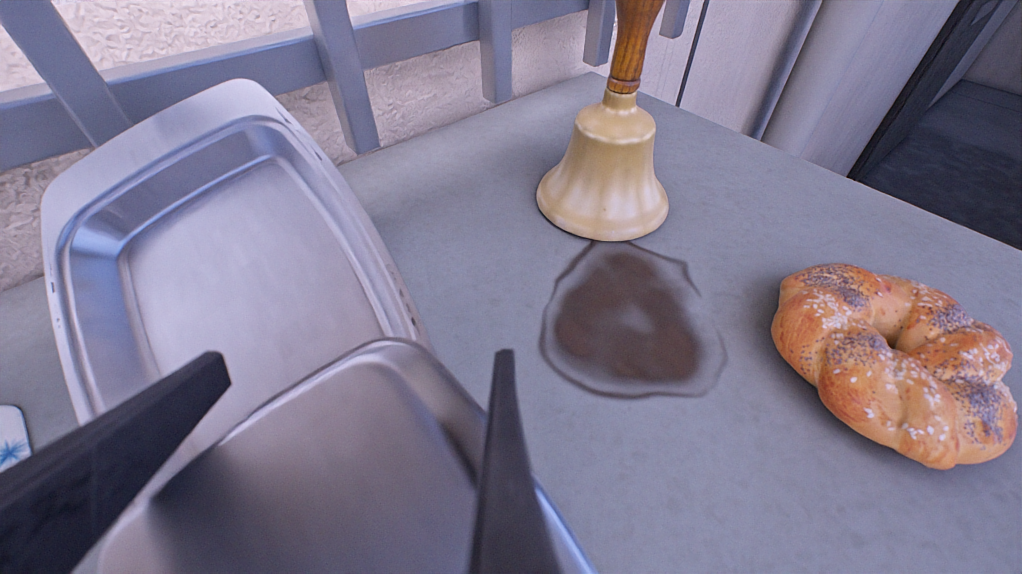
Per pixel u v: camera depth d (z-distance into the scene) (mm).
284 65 221
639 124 231
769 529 151
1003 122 2535
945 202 1992
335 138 307
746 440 173
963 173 2159
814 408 183
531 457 167
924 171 2167
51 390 183
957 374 166
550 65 404
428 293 223
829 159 1509
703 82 615
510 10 272
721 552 146
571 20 391
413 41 259
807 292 194
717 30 563
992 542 149
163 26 218
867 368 165
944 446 153
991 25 2439
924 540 150
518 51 371
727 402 184
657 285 228
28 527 66
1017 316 218
